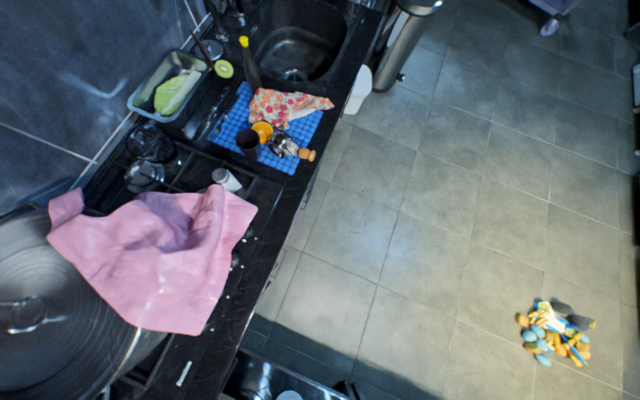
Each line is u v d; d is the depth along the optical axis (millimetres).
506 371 1280
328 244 1423
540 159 1705
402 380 1236
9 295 347
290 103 643
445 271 1420
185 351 470
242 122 643
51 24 400
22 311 342
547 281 1442
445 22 2069
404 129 1706
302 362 1231
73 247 354
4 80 374
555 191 1634
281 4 837
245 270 531
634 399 1280
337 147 1626
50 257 367
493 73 1925
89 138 536
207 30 734
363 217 1488
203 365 472
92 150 554
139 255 366
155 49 605
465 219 1529
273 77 697
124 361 337
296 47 988
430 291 1380
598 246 1532
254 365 1054
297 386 1041
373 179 1571
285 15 877
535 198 1607
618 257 1519
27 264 362
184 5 635
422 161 1636
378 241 1448
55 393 319
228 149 617
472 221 1528
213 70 689
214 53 699
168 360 464
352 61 735
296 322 1285
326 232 1444
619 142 1798
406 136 1689
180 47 679
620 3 2311
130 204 404
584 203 1620
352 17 793
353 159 1606
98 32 470
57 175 503
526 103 1853
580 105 1883
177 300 396
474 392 1241
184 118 616
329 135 650
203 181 579
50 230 381
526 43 2056
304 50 988
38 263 363
